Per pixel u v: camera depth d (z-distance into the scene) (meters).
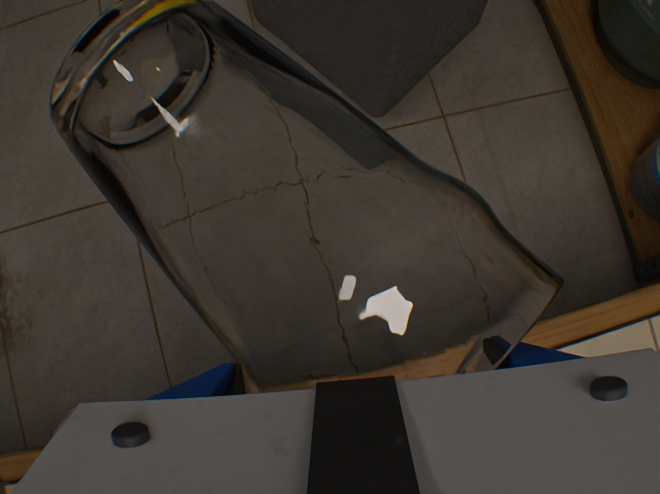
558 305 1.388
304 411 0.111
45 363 1.355
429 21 1.189
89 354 1.360
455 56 1.502
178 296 1.387
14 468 0.454
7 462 0.454
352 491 0.081
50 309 1.379
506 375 0.116
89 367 1.355
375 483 0.082
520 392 0.109
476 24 1.489
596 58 1.452
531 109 1.478
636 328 0.480
